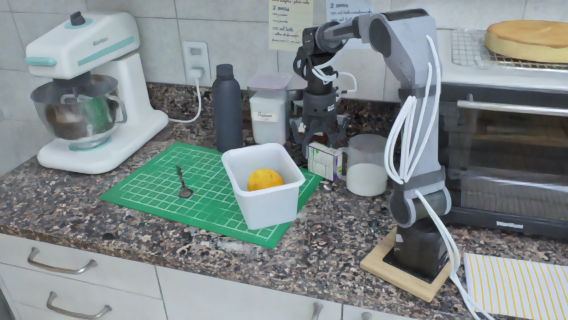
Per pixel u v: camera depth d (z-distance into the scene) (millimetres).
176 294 970
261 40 1243
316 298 792
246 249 868
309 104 985
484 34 1006
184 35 1304
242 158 1008
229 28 1253
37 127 1669
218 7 1232
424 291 746
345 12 1138
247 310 927
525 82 743
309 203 994
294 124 1017
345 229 912
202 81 1363
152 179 1095
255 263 834
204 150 1216
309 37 919
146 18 1313
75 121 1068
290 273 809
